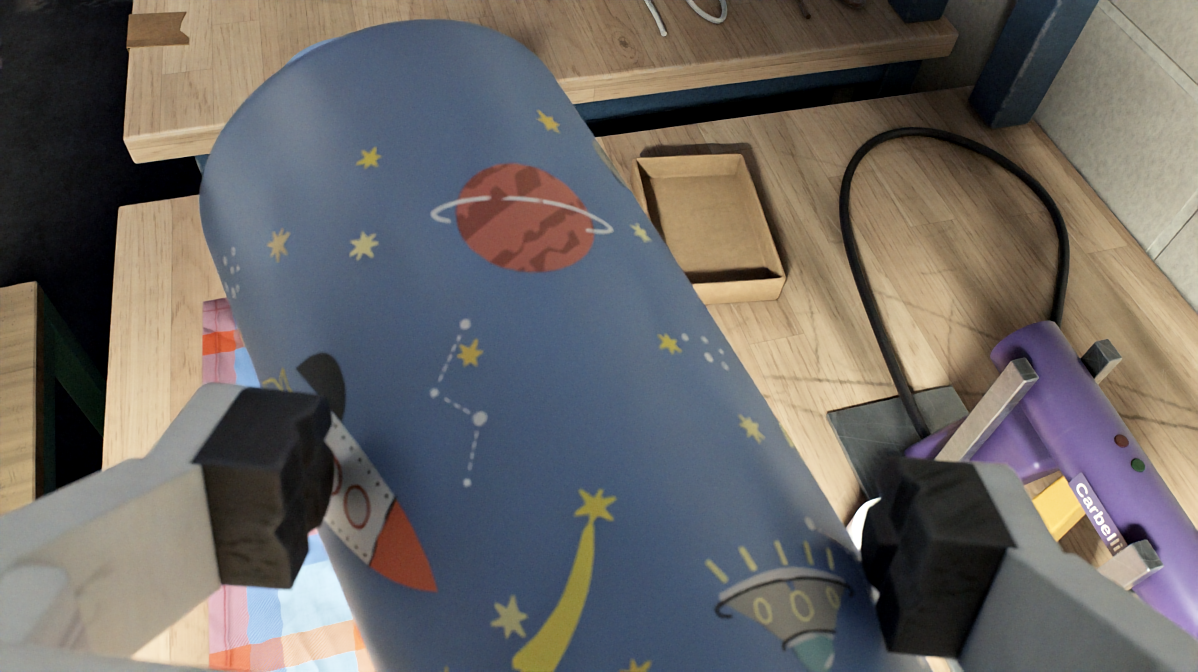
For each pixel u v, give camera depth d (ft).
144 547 0.288
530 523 0.325
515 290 0.367
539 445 0.336
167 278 1.897
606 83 2.434
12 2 7.264
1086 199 2.230
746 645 0.306
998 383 1.322
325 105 0.417
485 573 0.324
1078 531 1.661
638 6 2.625
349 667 1.430
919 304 1.981
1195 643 0.264
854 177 2.225
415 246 0.378
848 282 2.008
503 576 0.322
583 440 0.337
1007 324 1.962
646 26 2.565
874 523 0.359
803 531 0.347
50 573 0.245
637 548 0.319
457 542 0.332
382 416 0.359
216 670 0.200
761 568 0.325
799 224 2.111
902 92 2.887
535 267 0.375
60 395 5.028
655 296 0.393
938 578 0.310
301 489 0.342
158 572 0.297
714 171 2.178
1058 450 1.268
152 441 1.658
